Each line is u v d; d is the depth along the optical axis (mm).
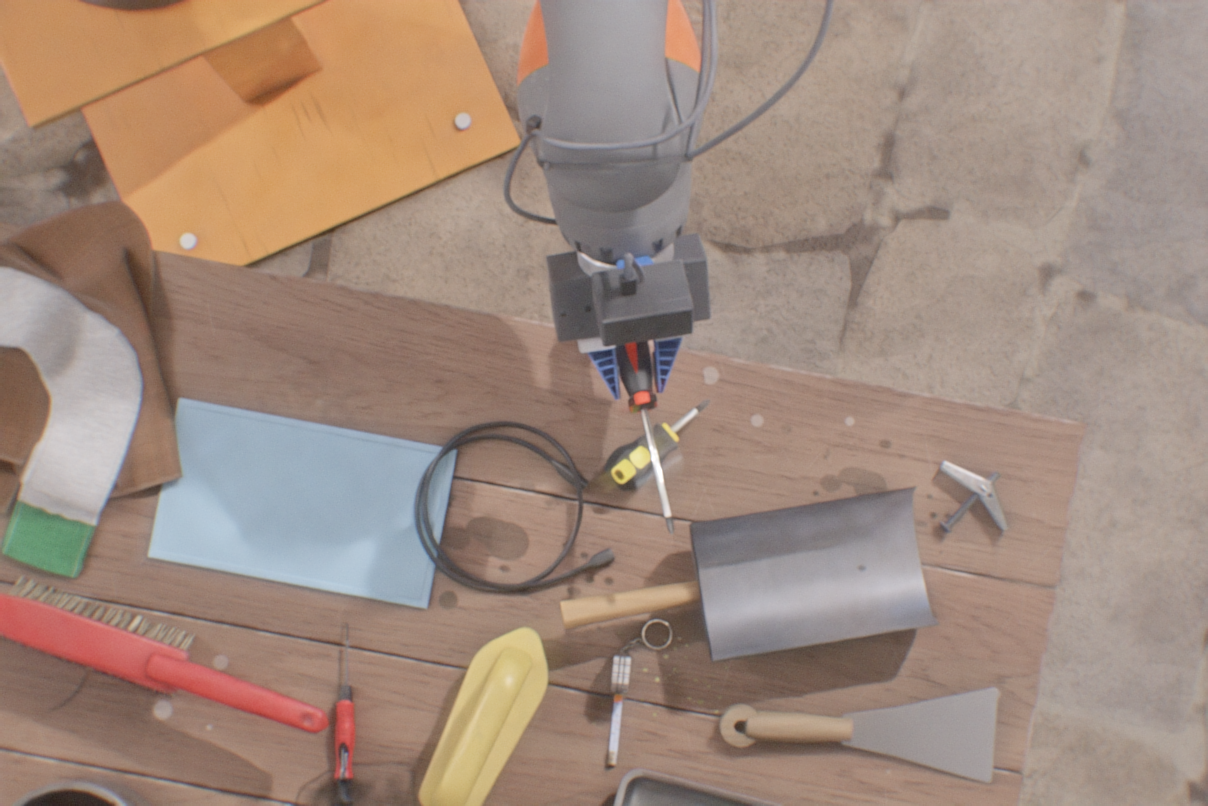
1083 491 2889
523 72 1773
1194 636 2883
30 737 2040
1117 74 2910
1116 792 2876
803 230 2903
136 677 1981
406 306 2054
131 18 2088
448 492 2045
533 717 2040
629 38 1679
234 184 2891
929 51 2911
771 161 2906
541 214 2904
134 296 2031
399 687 2041
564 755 2039
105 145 2893
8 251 2028
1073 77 2910
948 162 2905
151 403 2042
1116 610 2883
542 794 2038
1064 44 2912
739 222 2903
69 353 2037
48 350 2023
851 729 2020
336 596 2045
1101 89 2911
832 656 2042
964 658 2042
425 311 2054
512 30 2911
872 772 2038
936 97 2908
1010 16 2913
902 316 2897
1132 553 2886
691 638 2043
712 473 2048
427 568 2042
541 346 2052
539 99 1750
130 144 2893
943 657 2042
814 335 2897
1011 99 2909
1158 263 2899
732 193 2904
